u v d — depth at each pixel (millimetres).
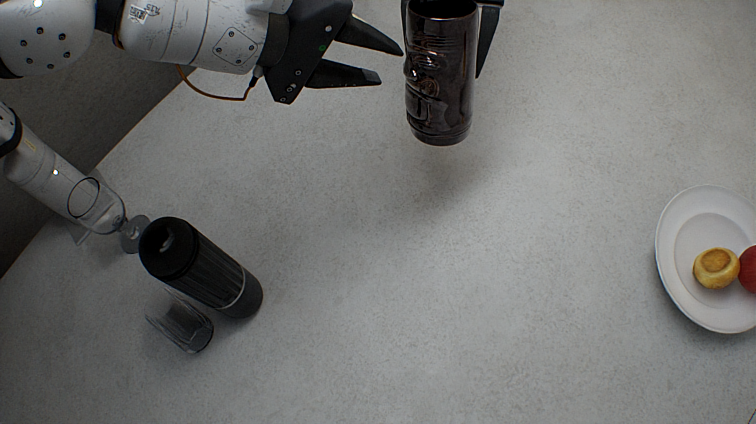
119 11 306
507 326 625
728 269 536
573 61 795
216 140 840
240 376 650
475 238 685
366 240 710
